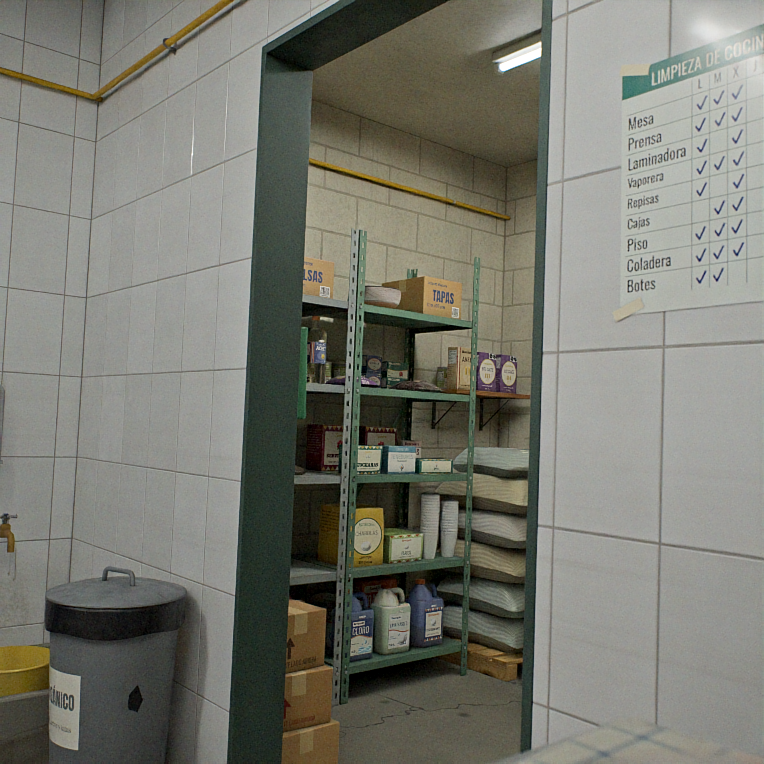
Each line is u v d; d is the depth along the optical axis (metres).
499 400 4.618
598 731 0.606
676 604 1.226
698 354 1.226
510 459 3.888
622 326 1.328
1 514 2.909
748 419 1.162
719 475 1.188
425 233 4.269
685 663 1.209
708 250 1.223
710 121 1.234
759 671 1.127
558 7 1.473
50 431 3.024
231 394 2.253
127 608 2.087
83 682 2.079
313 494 3.782
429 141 4.299
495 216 4.622
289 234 2.269
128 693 2.099
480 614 3.930
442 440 4.323
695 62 1.259
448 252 4.376
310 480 3.190
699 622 1.197
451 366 4.095
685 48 1.276
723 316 1.200
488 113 3.909
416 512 4.194
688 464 1.226
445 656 3.930
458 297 3.814
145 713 2.131
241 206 2.280
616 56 1.372
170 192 2.628
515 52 3.186
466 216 4.470
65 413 3.060
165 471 2.525
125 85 2.969
